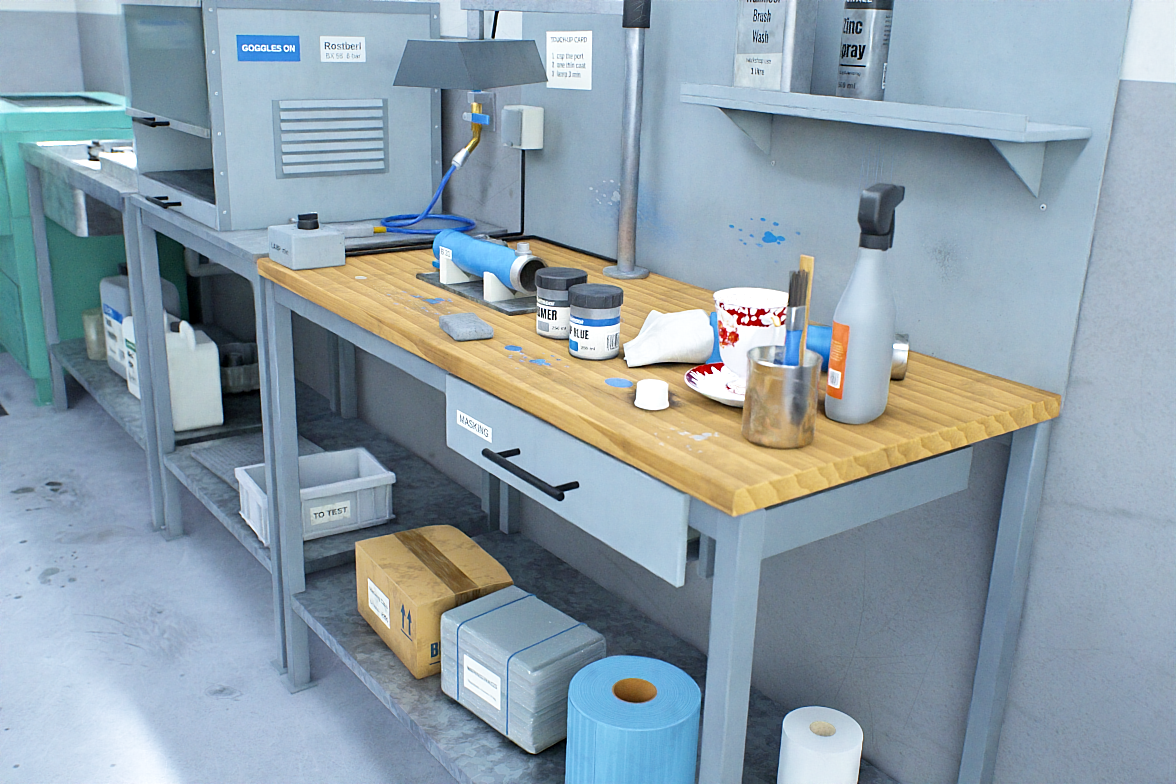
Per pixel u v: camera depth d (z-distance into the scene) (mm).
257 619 2611
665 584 2219
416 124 2510
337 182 2436
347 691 2347
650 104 2006
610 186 2136
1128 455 1407
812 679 1928
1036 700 1574
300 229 2035
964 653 1660
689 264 1991
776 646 1988
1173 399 1350
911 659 1744
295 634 2310
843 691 1873
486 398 1496
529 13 2255
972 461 1595
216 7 2190
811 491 1196
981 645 1564
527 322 1710
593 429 1302
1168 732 1424
